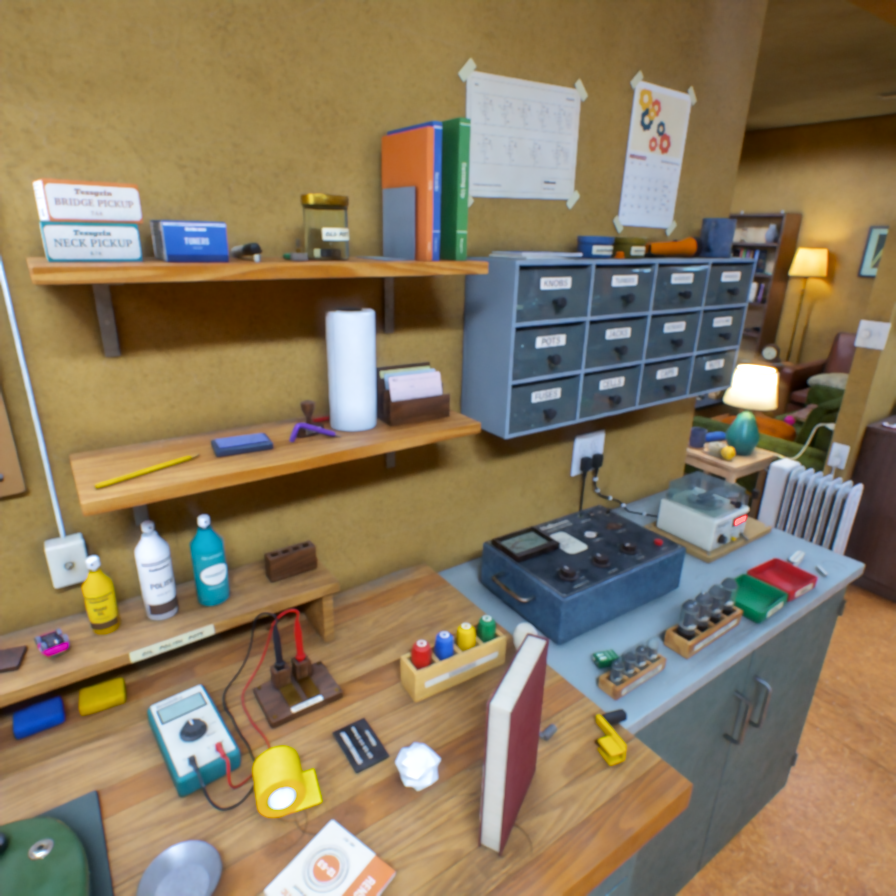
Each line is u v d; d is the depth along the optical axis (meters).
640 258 1.283
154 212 0.840
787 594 1.283
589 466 1.563
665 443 1.794
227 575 0.976
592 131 1.261
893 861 1.624
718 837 1.509
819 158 5.214
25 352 0.802
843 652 2.446
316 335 1.037
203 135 0.846
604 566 1.206
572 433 1.524
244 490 1.047
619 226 1.392
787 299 5.647
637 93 1.299
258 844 0.725
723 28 1.398
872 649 2.469
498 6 1.050
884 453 2.702
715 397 4.473
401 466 1.234
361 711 0.930
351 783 0.808
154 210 0.839
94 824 0.736
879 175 4.880
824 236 5.292
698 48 1.370
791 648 1.392
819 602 1.346
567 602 1.106
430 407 1.055
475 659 0.994
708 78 1.420
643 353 1.345
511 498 1.463
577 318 1.186
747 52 1.473
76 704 0.930
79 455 0.862
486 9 1.038
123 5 0.752
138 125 0.799
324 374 1.069
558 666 1.095
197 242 0.740
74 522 0.901
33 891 0.620
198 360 0.935
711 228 1.424
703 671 1.091
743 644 1.167
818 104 4.485
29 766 0.822
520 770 0.733
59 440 0.857
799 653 1.439
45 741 0.862
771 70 3.619
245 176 0.894
